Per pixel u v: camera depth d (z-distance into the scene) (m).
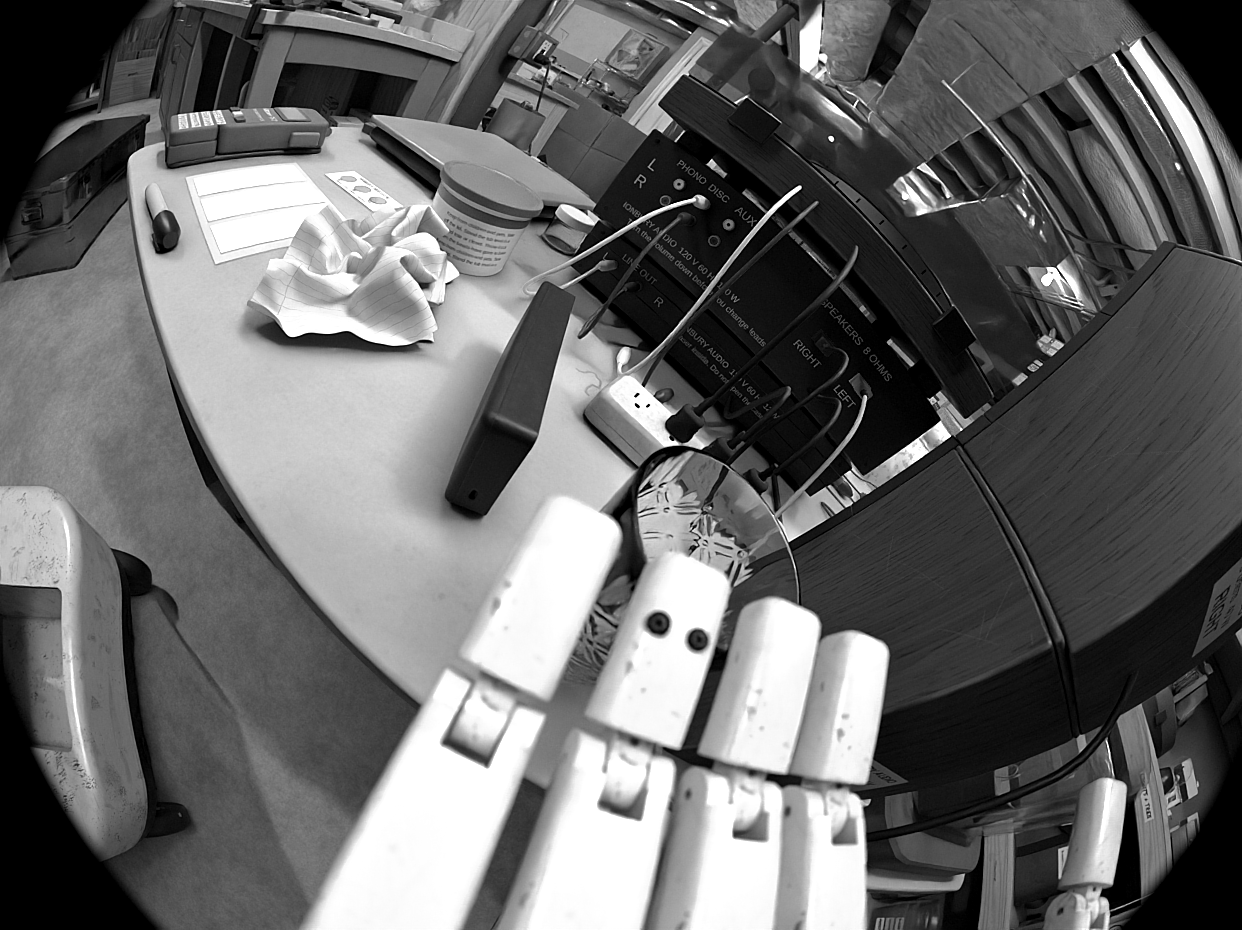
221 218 0.160
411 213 0.240
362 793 0.446
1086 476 0.085
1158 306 0.061
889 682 0.114
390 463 0.187
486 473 0.176
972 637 0.096
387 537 0.166
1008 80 0.502
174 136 0.101
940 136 1.236
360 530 0.158
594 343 0.389
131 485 0.374
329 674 0.550
